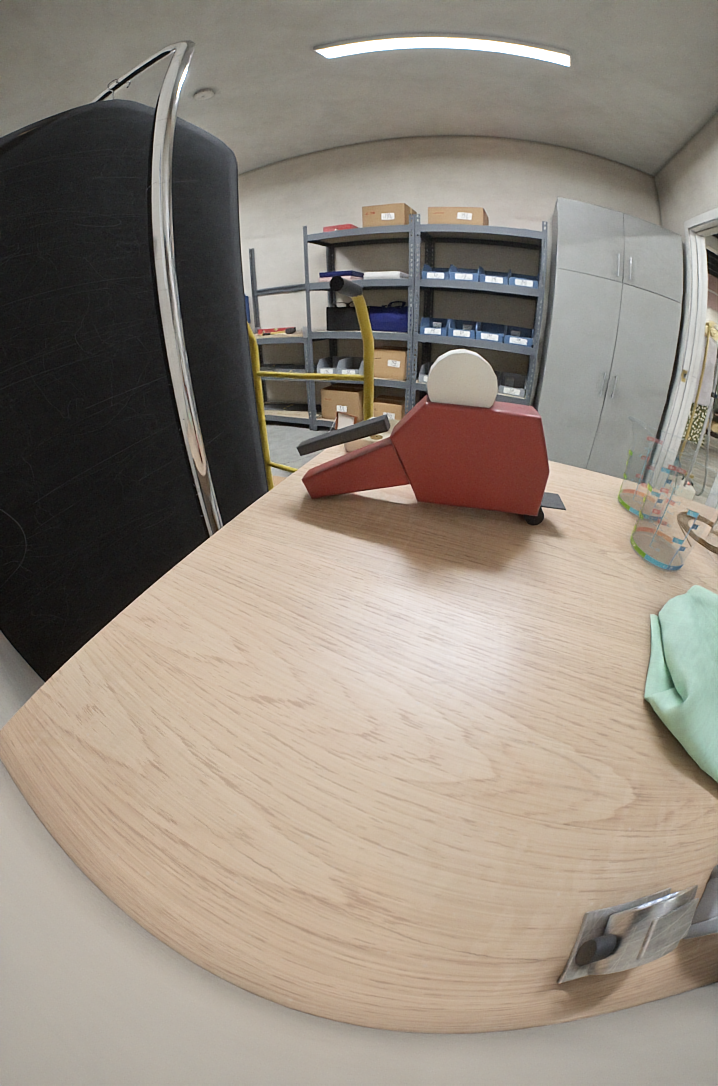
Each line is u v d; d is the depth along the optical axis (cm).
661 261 119.6
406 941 8.0
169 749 15.7
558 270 160.2
